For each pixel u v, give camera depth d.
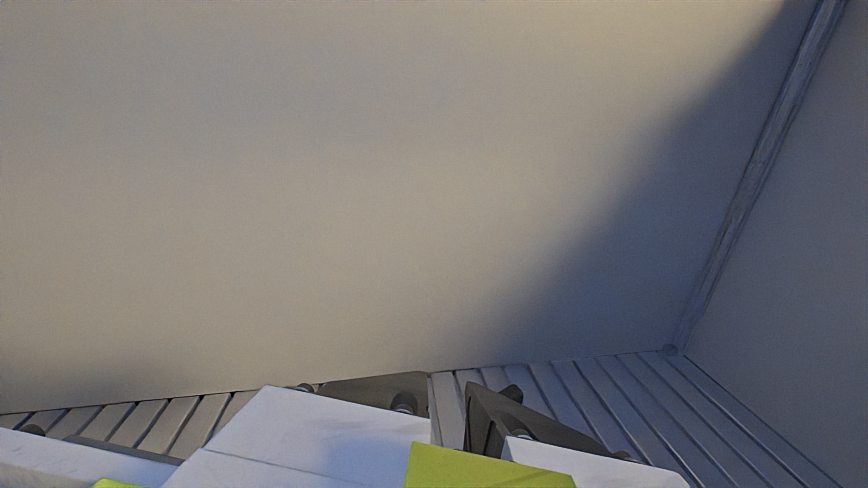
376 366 0.549
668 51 0.406
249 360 0.504
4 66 0.316
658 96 0.428
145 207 0.389
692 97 0.436
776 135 0.457
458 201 0.447
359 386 0.093
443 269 0.489
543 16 0.369
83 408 0.490
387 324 0.516
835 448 0.419
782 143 0.465
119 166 0.367
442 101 0.390
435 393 0.532
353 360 0.536
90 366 0.466
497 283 0.515
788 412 0.468
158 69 0.336
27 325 0.427
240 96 0.357
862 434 0.394
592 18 0.378
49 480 0.055
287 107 0.368
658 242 0.530
